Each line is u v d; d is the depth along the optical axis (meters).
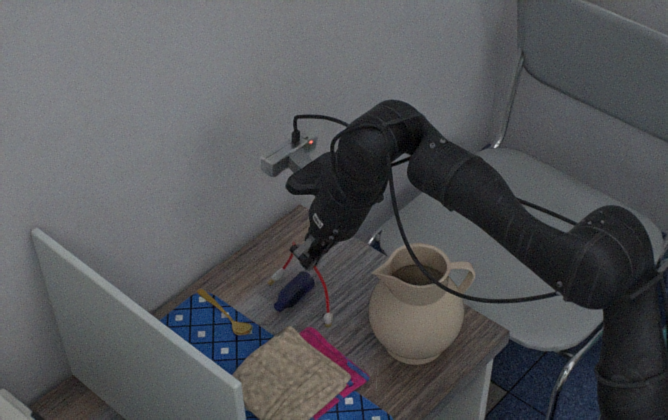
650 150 2.037
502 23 2.129
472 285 1.836
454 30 1.995
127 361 1.347
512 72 2.182
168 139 1.498
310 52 1.668
